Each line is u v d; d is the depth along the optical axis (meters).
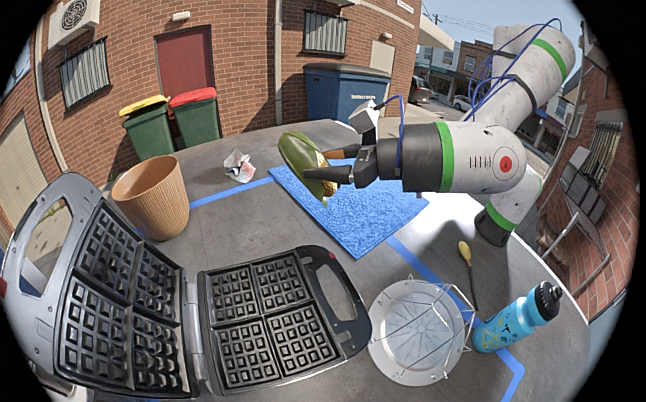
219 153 0.759
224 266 0.331
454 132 0.183
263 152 0.765
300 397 0.188
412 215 0.501
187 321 0.224
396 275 0.363
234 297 0.289
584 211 0.400
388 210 0.514
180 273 0.275
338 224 0.467
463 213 0.522
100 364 0.053
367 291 0.337
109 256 0.142
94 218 0.131
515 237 0.433
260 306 0.277
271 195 0.550
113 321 0.104
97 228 0.133
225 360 0.203
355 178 0.235
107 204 0.159
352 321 0.263
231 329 0.247
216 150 0.783
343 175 0.244
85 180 0.122
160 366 0.126
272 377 0.196
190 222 0.449
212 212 0.483
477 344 0.205
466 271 0.356
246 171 0.607
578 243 0.495
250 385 0.178
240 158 0.598
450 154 0.184
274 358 0.216
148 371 0.106
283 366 0.211
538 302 0.114
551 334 0.140
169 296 0.219
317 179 0.295
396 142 0.235
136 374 0.087
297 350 0.228
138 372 0.090
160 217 0.335
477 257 0.385
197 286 0.288
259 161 0.705
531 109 0.178
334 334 0.247
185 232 0.421
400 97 0.212
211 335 0.226
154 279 0.207
